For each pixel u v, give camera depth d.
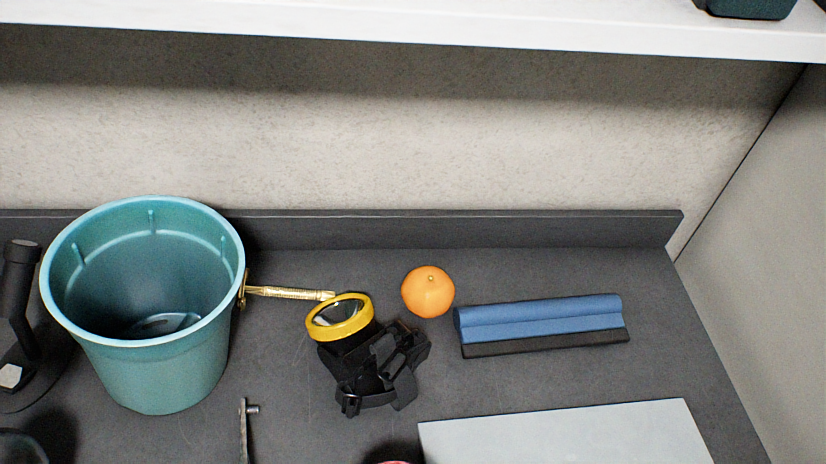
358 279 0.811
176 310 0.739
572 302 0.800
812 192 0.726
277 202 0.783
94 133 0.678
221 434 0.661
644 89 0.733
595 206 0.865
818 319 0.719
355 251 0.839
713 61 0.717
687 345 0.816
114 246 0.649
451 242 0.854
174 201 0.642
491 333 0.768
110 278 0.666
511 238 0.864
